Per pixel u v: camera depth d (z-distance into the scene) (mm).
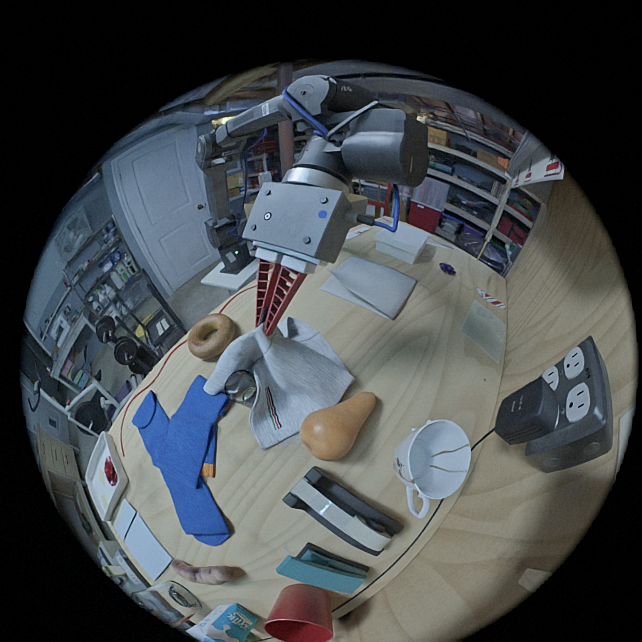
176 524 169
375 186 2216
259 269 175
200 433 240
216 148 129
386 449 252
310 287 408
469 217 1913
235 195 1631
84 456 686
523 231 1346
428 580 101
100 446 188
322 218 122
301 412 273
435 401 285
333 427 203
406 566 158
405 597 93
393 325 358
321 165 100
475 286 450
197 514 179
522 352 260
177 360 318
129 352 916
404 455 175
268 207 128
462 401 283
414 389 296
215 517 182
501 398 272
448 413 274
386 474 234
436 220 2037
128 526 122
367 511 183
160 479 205
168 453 217
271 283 181
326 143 86
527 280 314
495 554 64
